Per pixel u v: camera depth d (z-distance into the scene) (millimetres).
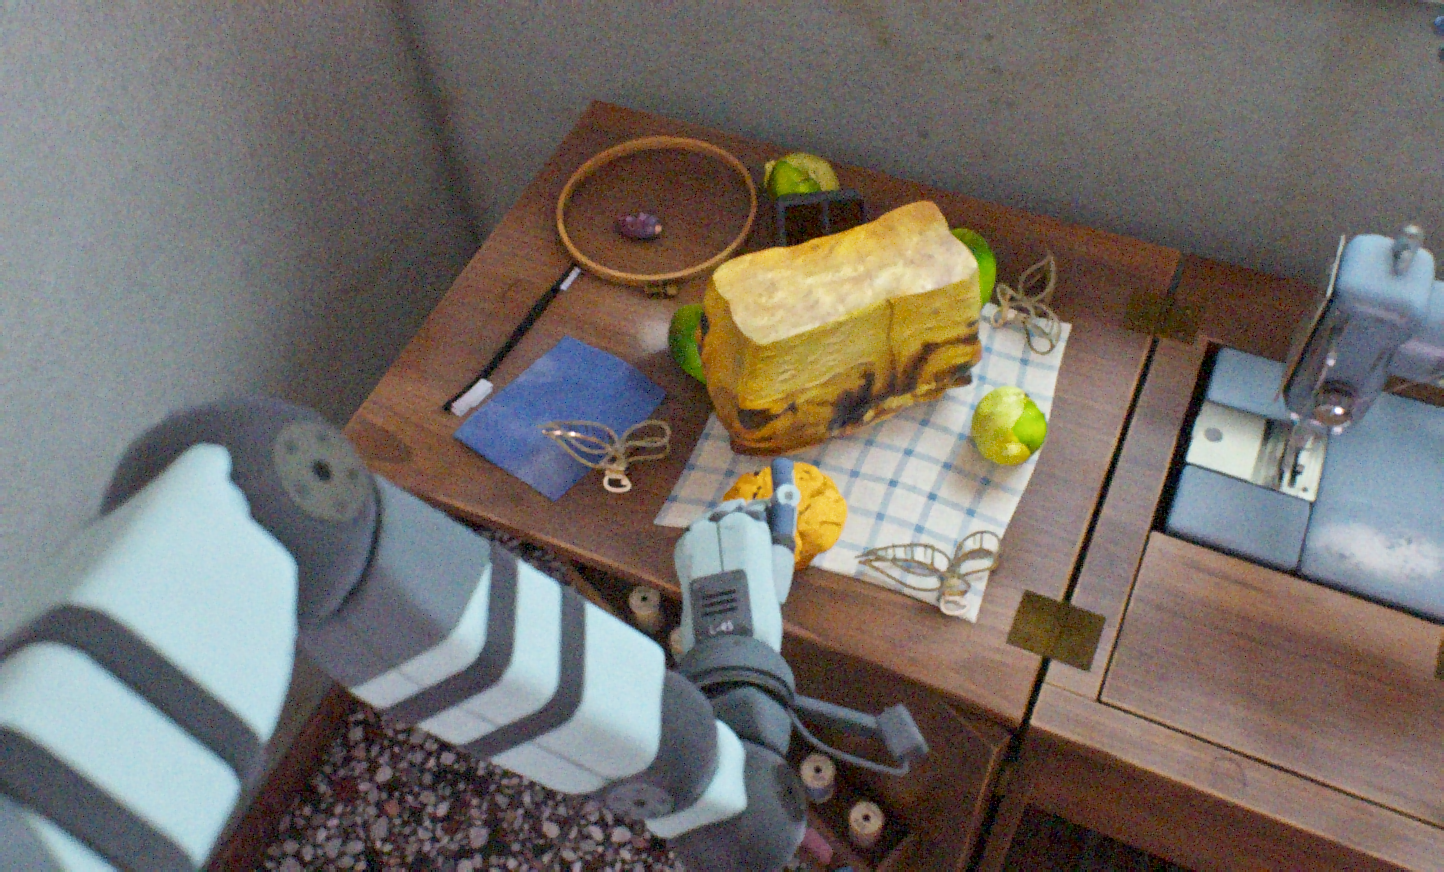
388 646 472
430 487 966
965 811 965
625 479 951
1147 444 945
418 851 1561
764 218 1108
